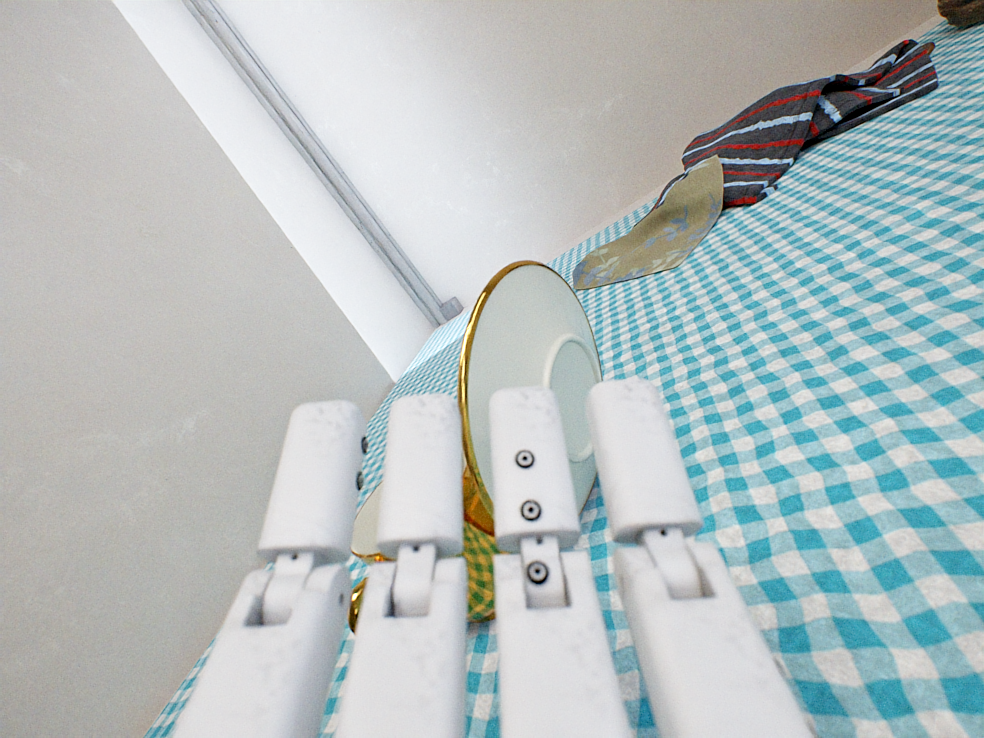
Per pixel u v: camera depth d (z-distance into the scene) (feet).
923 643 0.336
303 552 0.238
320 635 0.205
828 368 0.601
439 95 2.106
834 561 0.414
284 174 2.115
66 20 1.515
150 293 1.346
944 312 0.561
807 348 0.655
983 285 0.559
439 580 0.221
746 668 0.175
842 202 0.930
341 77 2.155
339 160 2.357
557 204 2.240
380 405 1.919
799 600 0.406
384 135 2.247
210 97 1.929
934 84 1.093
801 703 0.350
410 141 2.236
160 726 0.899
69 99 1.402
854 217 0.852
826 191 1.014
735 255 1.028
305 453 0.265
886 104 1.175
